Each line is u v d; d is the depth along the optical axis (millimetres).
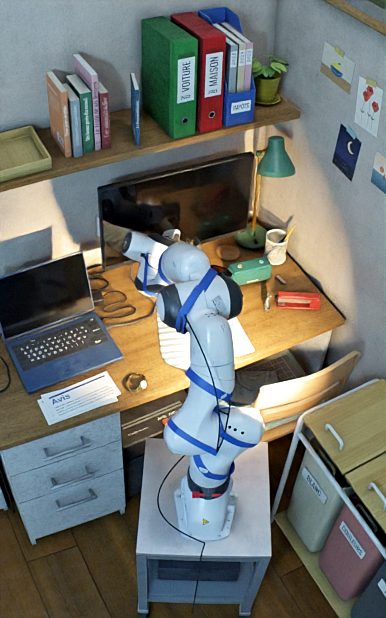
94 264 2457
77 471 2119
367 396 1984
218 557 1737
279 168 2101
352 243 2108
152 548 1754
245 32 2142
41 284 2133
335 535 1972
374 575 1906
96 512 2334
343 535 1918
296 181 2329
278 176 2102
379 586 1745
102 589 2204
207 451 1625
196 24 1907
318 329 2188
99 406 1961
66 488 2156
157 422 2357
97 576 2245
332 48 1923
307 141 2197
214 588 1995
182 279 1727
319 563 2134
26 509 2140
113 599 2172
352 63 1857
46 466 2033
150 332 2192
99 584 2220
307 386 1963
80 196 2255
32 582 2218
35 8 1805
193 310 1644
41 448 1966
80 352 2108
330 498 1956
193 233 2329
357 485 1741
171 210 2229
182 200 2222
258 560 1746
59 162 1895
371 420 1913
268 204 2559
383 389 2001
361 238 2055
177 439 1622
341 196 2100
